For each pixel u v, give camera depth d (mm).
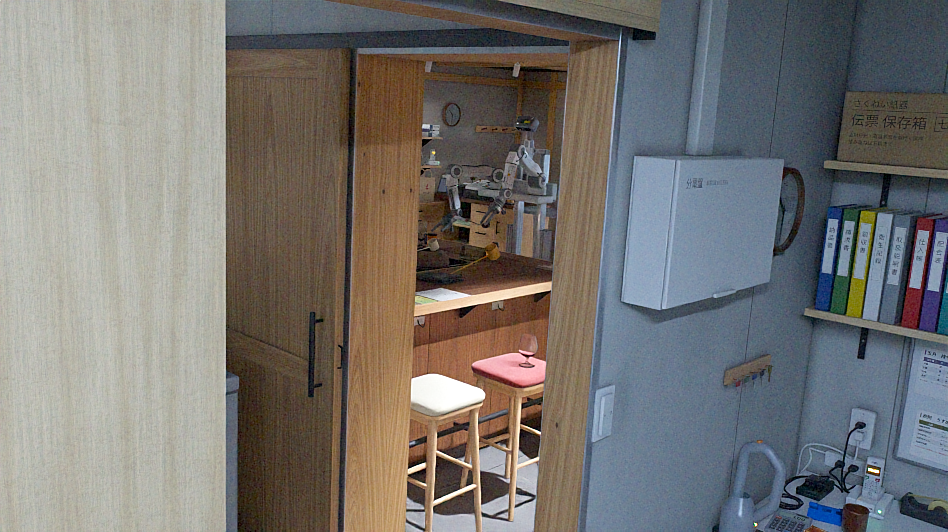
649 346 1982
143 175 964
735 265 1988
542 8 1409
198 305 1043
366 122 2732
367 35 2528
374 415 2981
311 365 2842
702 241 1846
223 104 1022
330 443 2895
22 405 908
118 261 959
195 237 1025
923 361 2534
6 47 838
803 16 2300
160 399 1027
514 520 3864
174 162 989
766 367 2490
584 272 1797
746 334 2378
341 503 2958
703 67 1896
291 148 2893
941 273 2259
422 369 4177
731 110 2084
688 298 1842
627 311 1882
